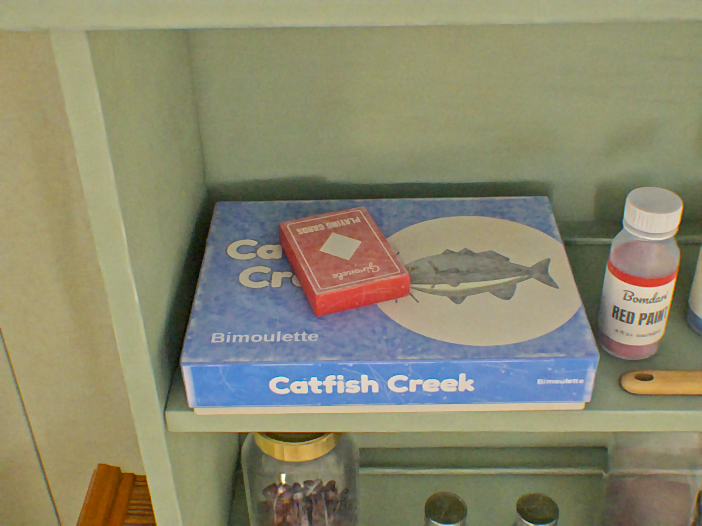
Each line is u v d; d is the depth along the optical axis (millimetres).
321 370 585
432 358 581
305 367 583
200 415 615
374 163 760
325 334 602
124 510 834
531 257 665
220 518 833
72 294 875
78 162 500
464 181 768
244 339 599
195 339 601
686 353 649
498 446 947
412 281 645
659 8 418
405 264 662
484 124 738
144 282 568
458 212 715
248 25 428
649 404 610
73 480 1025
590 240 755
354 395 597
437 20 424
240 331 606
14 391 949
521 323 606
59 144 783
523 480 911
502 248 675
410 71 713
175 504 659
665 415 606
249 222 711
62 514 1059
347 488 840
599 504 823
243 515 885
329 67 713
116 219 520
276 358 584
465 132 742
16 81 750
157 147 603
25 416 971
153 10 424
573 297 626
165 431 621
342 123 740
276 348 592
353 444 769
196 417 617
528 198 729
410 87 721
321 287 612
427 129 741
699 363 640
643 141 743
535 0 417
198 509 733
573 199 776
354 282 616
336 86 722
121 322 563
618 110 728
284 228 670
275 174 768
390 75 715
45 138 780
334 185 773
